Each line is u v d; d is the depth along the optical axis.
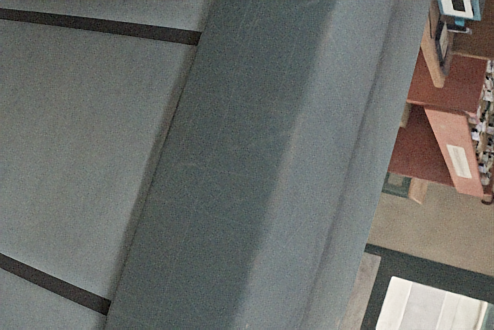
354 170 0.251
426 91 2.133
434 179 3.300
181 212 0.201
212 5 0.218
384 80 0.262
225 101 0.206
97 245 0.222
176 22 0.234
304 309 0.234
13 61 0.262
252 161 0.197
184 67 0.227
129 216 0.220
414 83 2.157
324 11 0.200
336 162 0.229
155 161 0.221
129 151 0.227
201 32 0.230
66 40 0.253
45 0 0.264
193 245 0.197
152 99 0.229
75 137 0.238
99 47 0.245
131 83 0.234
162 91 0.228
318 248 0.232
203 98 0.209
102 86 0.239
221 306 0.188
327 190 0.227
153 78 0.231
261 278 0.192
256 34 0.208
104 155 0.230
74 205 0.230
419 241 4.184
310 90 0.196
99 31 0.249
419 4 0.289
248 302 0.188
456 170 2.808
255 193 0.193
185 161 0.206
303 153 0.200
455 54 2.125
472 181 2.915
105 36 0.245
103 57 0.243
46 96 0.249
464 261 4.034
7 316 0.229
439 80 1.936
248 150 0.198
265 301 0.199
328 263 0.247
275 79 0.201
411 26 0.283
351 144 0.240
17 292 0.230
